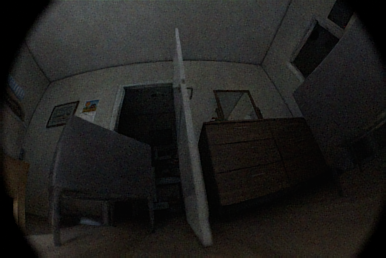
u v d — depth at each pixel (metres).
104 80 2.042
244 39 2.195
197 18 1.772
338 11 0.715
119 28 1.637
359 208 0.241
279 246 0.301
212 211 1.294
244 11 1.693
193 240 0.576
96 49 1.813
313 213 0.457
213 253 0.381
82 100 1.788
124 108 3.391
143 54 2.194
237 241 0.454
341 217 0.273
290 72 1.996
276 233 0.415
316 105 0.607
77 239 0.486
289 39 1.801
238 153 1.113
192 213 0.724
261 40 2.216
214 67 2.481
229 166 1.050
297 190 1.476
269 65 2.508
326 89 0.532
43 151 1.292
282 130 1.295
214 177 1.017
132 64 2.309
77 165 0.554
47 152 1.301
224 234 0.596
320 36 1.970
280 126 1.317
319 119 0.597
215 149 1.107
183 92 0.813
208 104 1.984
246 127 1.207
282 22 1.808
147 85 2.079
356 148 1.325
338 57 0.424
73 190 0.501
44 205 0.979
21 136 0.370
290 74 2.007
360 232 0.138
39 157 1.237
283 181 1.030
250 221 0.743
